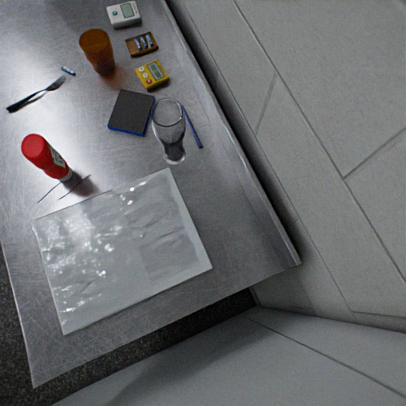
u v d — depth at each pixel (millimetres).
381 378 342
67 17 934
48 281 695
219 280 710
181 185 779
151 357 1398
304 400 363
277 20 430
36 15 933
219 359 760
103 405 849
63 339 670
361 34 307
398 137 313
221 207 762
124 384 1018
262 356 618
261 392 442
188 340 1398
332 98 385
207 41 730
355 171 399
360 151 375
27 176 781
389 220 375
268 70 510
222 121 722
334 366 418
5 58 886
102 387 1175
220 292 703
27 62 884
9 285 1555
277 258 727
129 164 794
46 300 693
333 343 510
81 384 1429
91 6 948
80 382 1431
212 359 795
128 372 1254
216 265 720
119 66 884
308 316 790
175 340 1489
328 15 338
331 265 574
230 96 728
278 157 606
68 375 1439
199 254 715
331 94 384
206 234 742
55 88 856
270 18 444
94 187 774
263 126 616
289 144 541
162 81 853
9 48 896
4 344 1477
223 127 728
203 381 631
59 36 913
